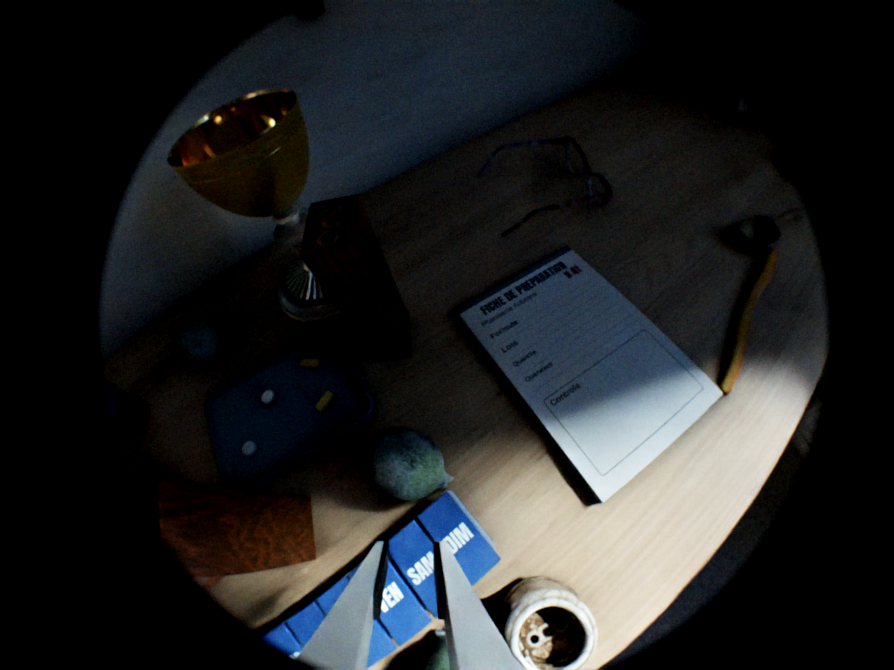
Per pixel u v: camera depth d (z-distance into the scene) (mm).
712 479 234
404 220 408
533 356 289
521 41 422
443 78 400
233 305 362
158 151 258
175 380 317
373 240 226
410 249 382
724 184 408
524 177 435
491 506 241
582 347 290
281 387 301
